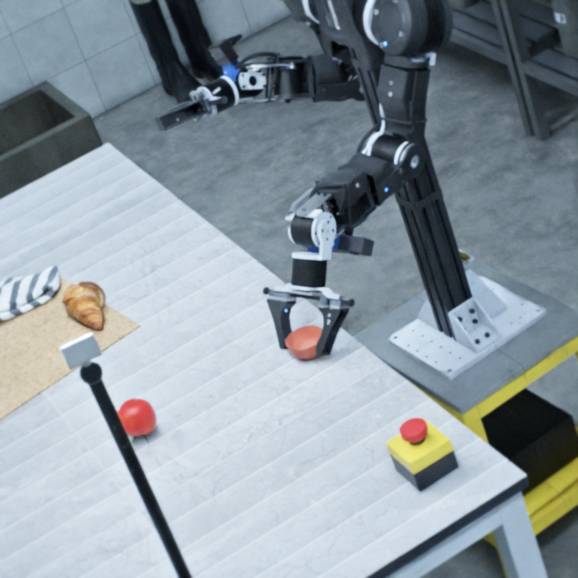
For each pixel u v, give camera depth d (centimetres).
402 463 230.1
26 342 296.0
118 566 236.6
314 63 302.1
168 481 249.6
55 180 348.5
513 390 301.2
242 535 233.8
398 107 268.2
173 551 206.8
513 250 420.3
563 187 437.8
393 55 265.3
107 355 284.6
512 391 301.1
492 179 452.5
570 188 436.4
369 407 249.3
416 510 226.8
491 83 499.3
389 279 427.0
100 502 250.5
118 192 334.7
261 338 274.1
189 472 249.8
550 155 453.6
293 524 232.3
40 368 287.2
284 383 261.4
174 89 557.5
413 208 295.5
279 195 482.4
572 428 320.8
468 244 429.2
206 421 259.4
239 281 291.4
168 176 514.6
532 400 327.1
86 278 309.3
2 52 545.7
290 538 230.1
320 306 259.2
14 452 268.8
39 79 555.0
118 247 315.5
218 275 295.3
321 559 224.5
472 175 457.6
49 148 519.5
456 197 450.5
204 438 255.8
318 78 299.8
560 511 318.1
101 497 251.5
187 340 280.6
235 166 506.2
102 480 255.0
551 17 466.0
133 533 241.8
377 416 246.9
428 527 223.2
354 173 265.4
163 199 326.1
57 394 279.2
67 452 264.2
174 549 206.8
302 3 286.1
